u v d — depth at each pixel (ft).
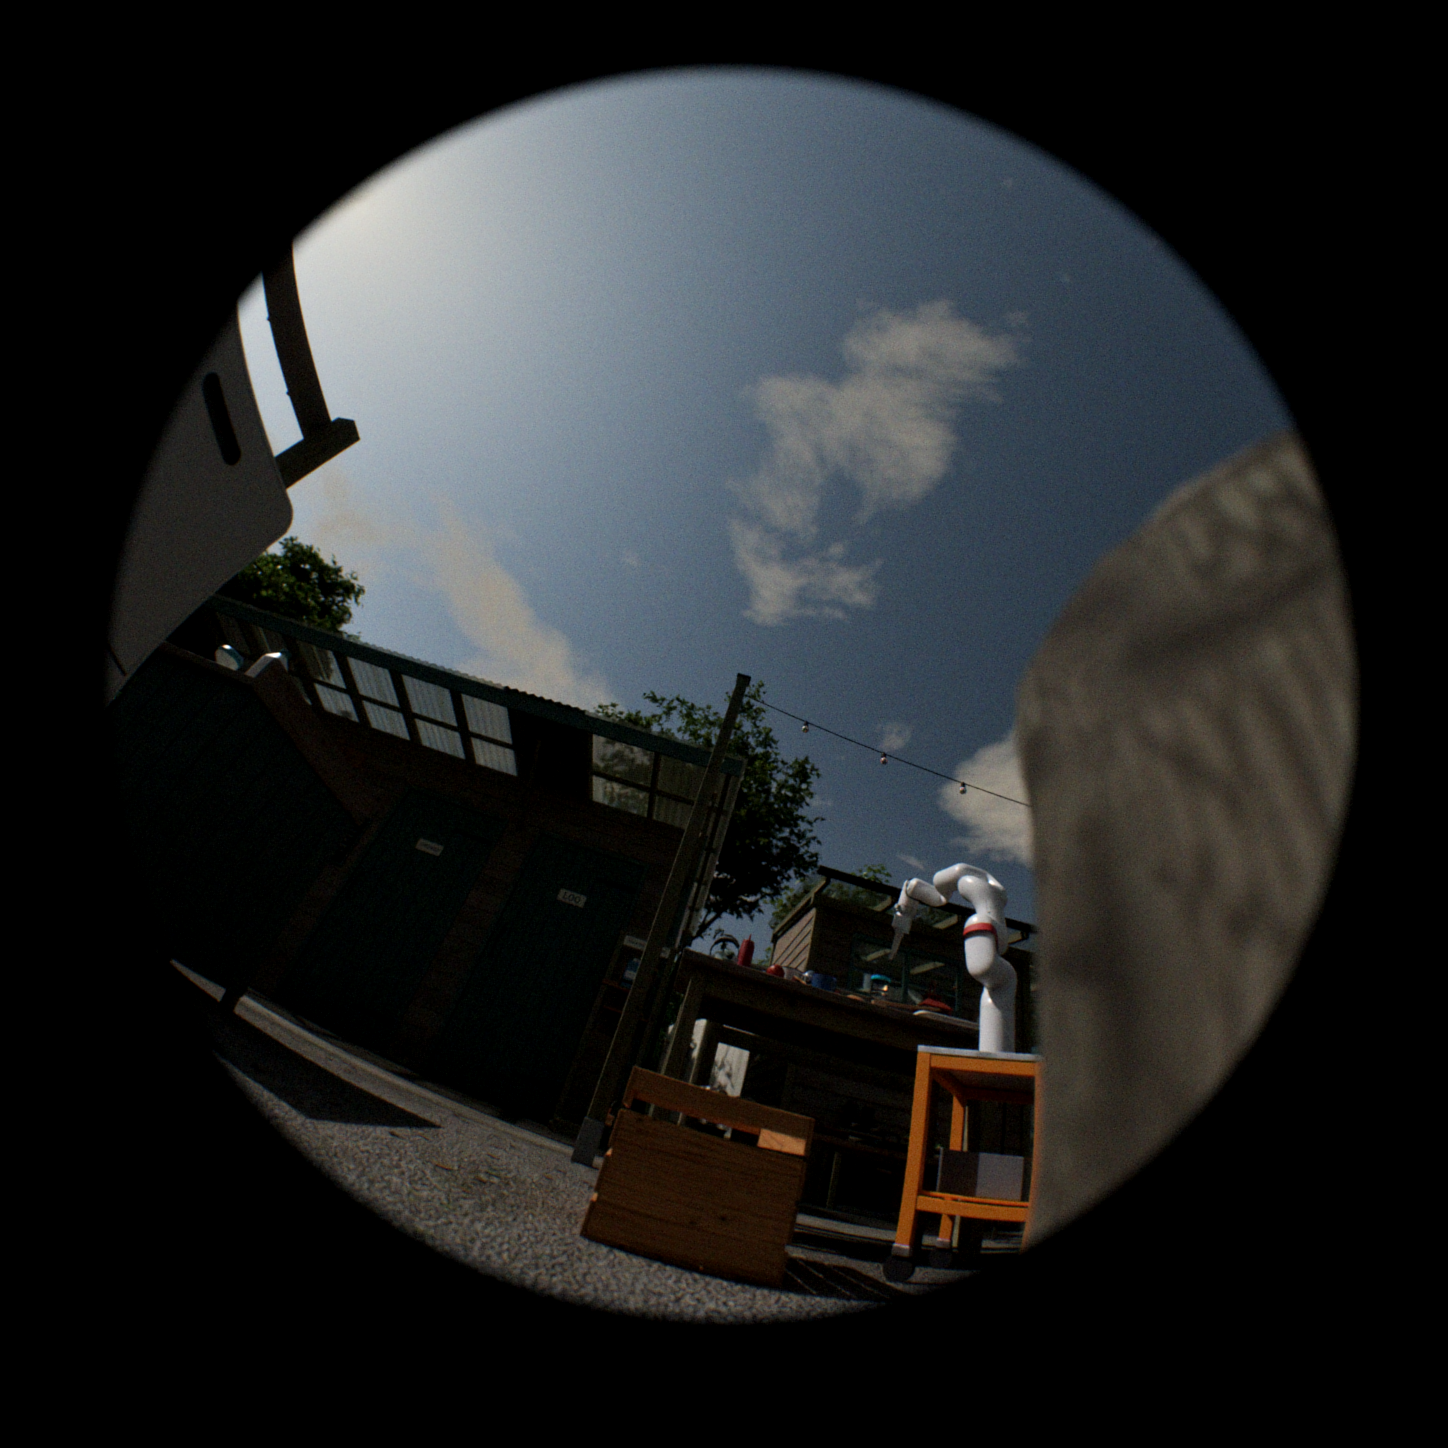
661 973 13.577
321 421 4.981
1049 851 0.712
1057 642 0.824
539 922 13.980
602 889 14.785
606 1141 11.054
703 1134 3.038
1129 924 0.502
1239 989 0.343
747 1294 2.241
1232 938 0.371
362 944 12.854
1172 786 0.495
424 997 12.357
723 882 77.878
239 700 4.787
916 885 6.776
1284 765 0.384
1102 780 0.615
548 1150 6.295
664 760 15.264
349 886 13.699
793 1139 3.346
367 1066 7.327
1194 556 0.569
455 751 17.456
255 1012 6.525
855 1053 6.926
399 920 13.401
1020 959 14.925
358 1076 5.722
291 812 5.787
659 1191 2.811
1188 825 0.459
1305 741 0.370
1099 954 0.539
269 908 5.697
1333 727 0.348
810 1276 3.011
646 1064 18.102
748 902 75.375
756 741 77.169
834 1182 10.242
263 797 5.321
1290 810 0.364
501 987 12.829
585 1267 2.020
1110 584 0.716
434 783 16.010
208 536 2.571
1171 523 0.625
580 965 13.460
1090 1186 0.403
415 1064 11.400
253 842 5.292
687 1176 2.881
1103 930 0.543
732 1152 2.993
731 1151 2.996
